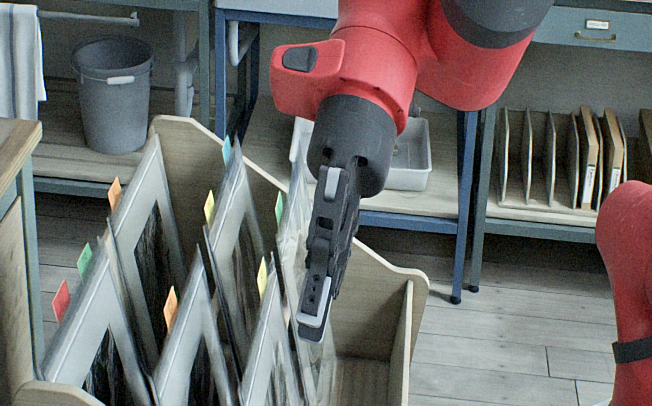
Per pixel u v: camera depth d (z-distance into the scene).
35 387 1.530
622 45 3.370
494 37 0.960
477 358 3.439
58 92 4.165
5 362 2.345
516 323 3.602
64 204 4.064
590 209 3.672
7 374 2.362
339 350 2.386
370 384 2.316
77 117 4.009
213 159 2.248
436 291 3.728
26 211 2.389
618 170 3.605
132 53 3.890
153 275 2.107
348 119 0.971
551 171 3.666
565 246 4.011
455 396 3.283
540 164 3.916
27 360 2.486
